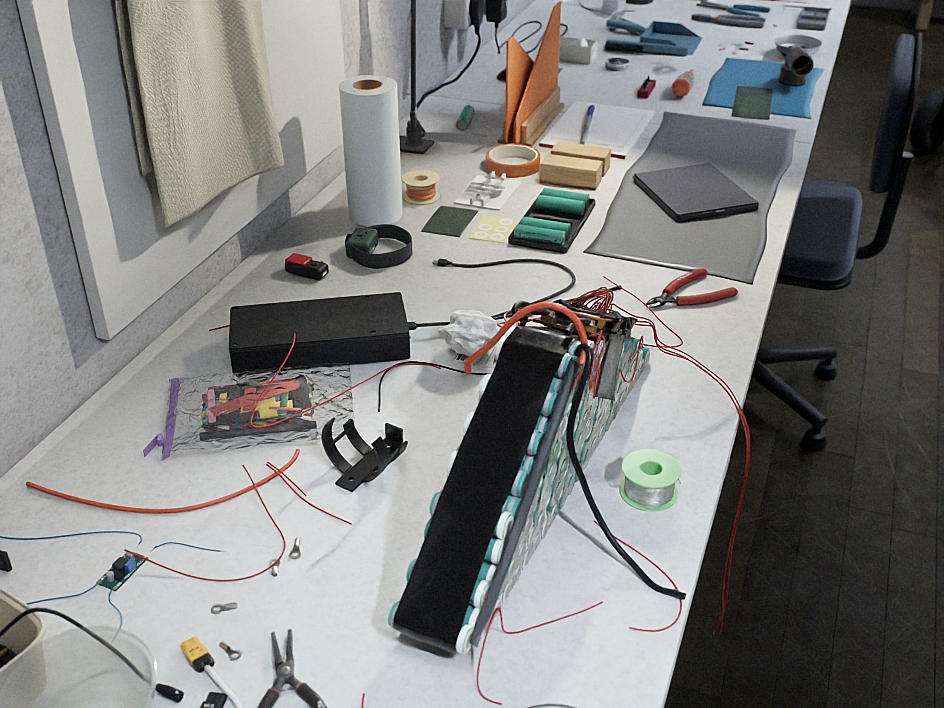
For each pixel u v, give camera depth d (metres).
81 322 1.183
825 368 2.492
